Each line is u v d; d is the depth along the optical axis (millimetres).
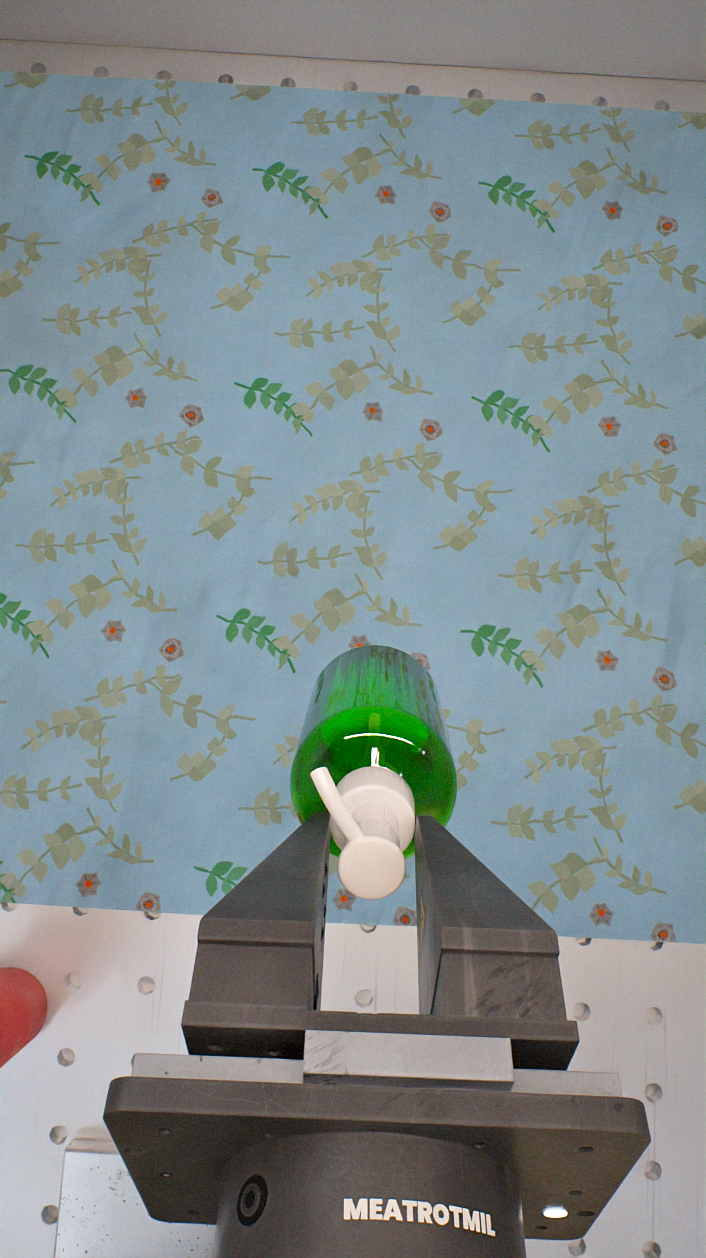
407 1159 165
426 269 713
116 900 641
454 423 695
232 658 667
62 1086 623
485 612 673
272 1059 177
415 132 731
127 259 712
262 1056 185
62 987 633
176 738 658
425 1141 168
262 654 667
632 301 711
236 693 663
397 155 727
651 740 661
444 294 710
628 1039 631
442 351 703
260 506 684
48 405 694
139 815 650
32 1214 611
